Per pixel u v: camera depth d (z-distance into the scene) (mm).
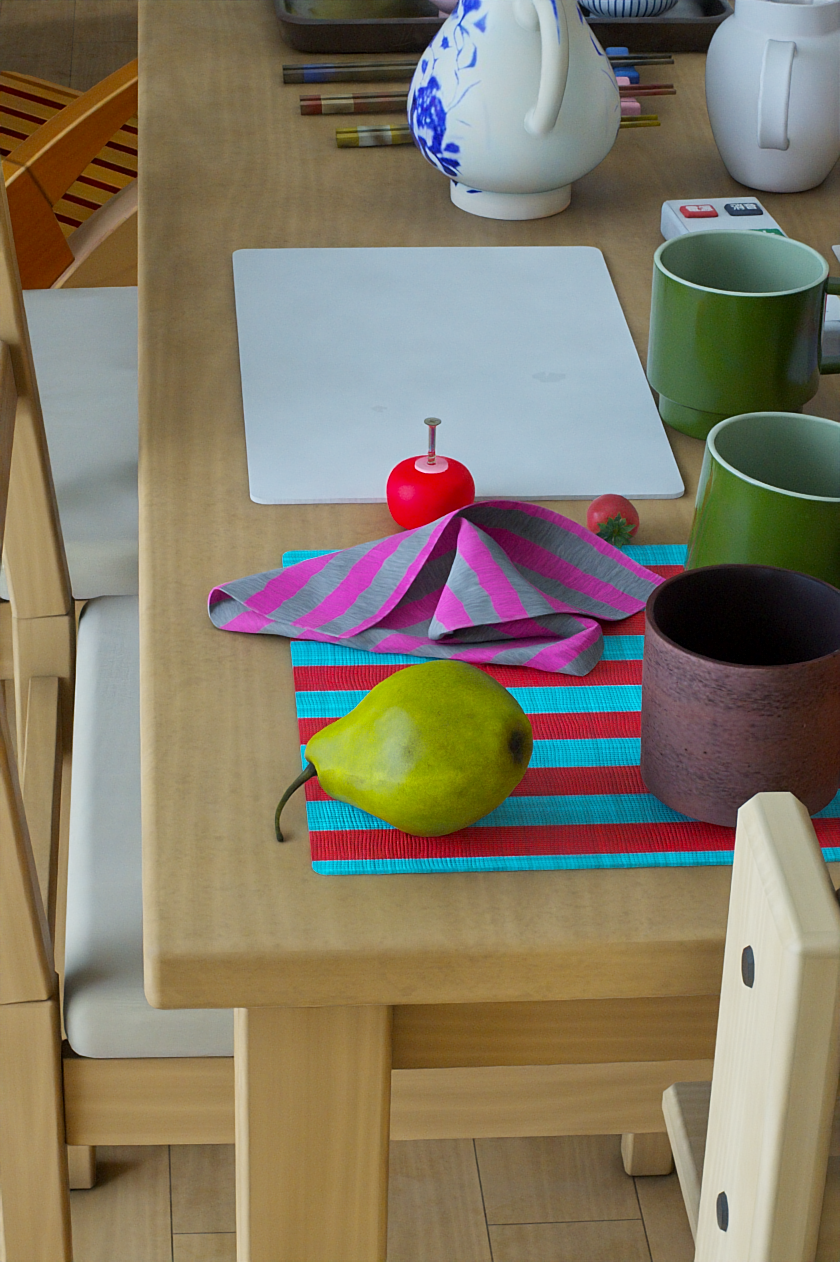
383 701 1171
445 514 1398
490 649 1298
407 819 1161
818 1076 1009
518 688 1286
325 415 1509
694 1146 1337
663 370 1491
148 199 1763
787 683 1150
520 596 1305
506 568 1317
